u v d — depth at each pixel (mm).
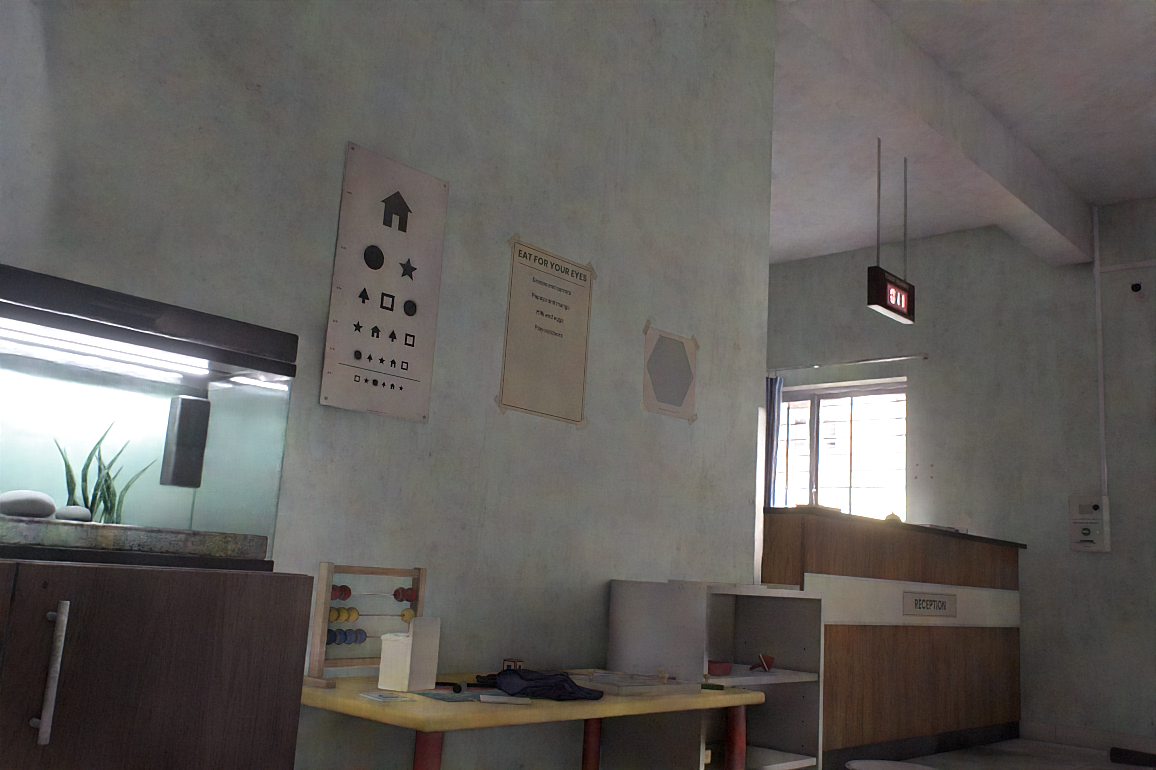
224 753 1469
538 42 2668
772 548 4397
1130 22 4183
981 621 5566
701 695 2124
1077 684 5735
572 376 2660
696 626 2480
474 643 2347
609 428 2752
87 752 1332
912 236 6826
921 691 4982
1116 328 5930
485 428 2425
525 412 2525
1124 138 5216
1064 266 6187
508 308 2510
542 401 2571
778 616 2949
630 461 2806
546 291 2614
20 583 1290
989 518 6218
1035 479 6080
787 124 5293
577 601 2608
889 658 4768
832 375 7098
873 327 6956
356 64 2233
